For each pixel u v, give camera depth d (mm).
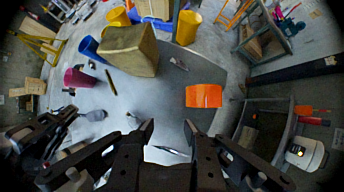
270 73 561
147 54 106
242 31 809
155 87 222
